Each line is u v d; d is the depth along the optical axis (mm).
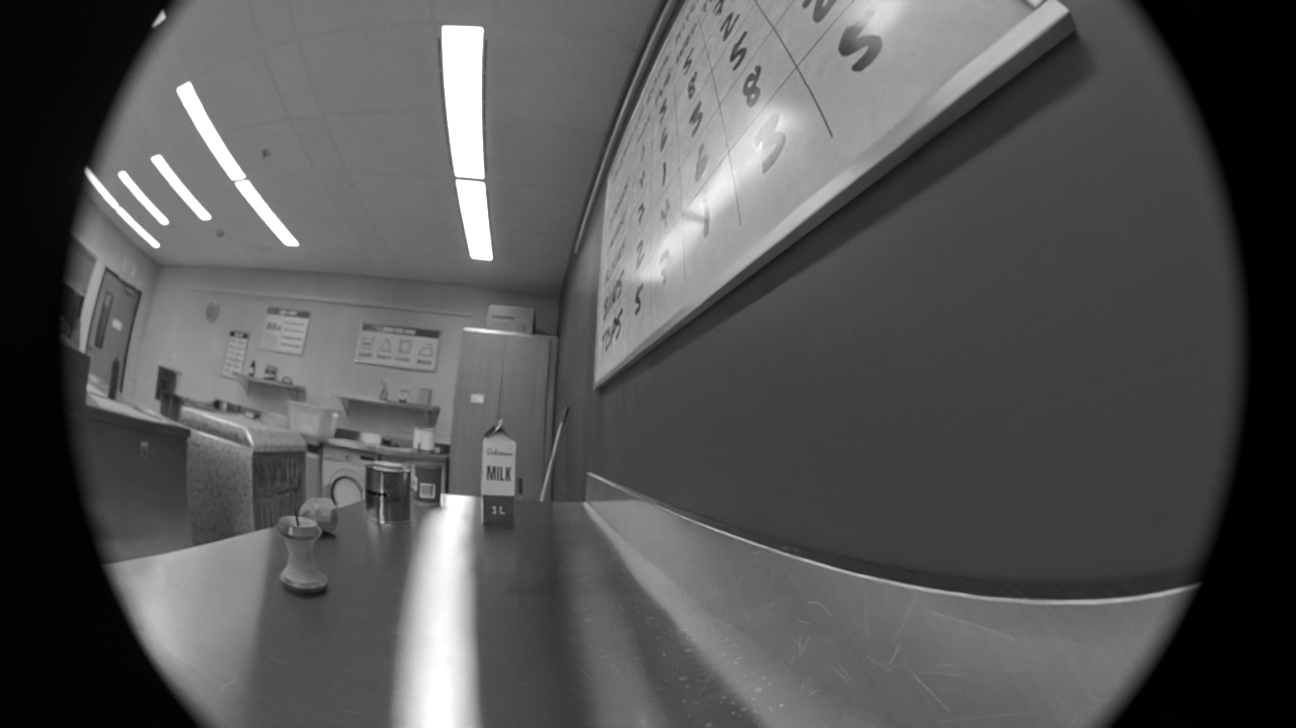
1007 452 112
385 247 2615
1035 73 72
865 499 197
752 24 349
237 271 2289
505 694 145
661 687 174
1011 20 64
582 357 1541
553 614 287
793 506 263
